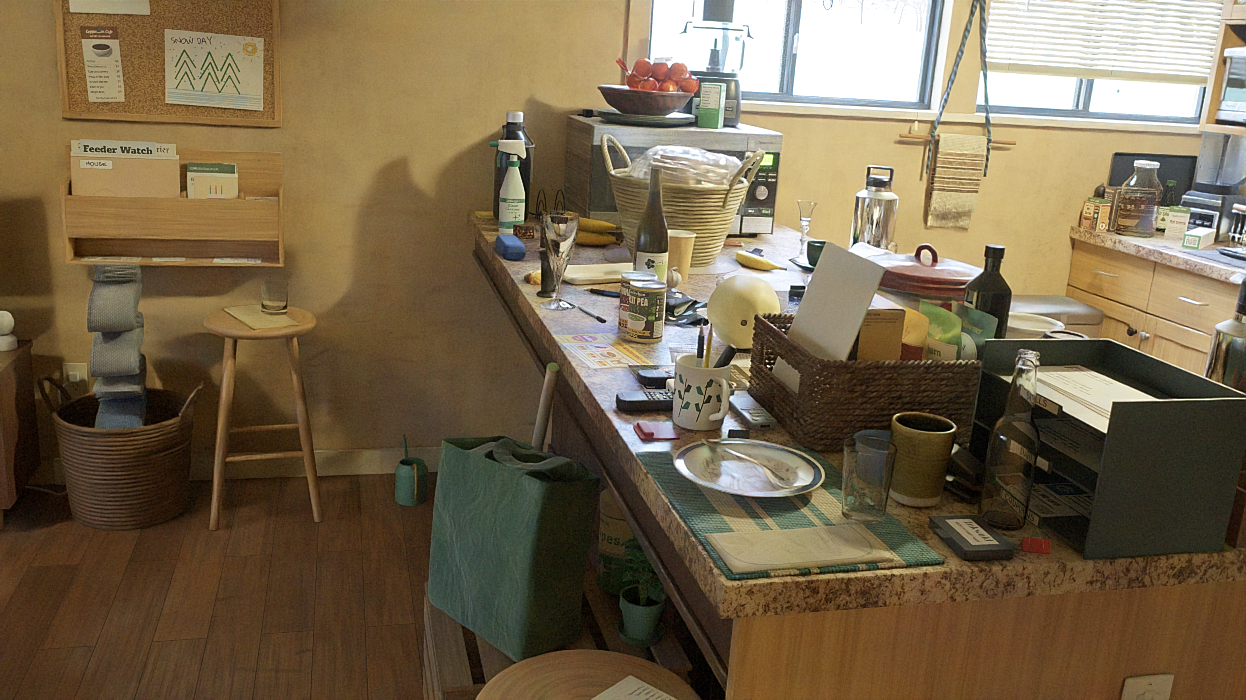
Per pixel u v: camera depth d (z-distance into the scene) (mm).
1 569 2960
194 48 3258
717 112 3342
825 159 3863
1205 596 1360
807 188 3876
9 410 3115
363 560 3141
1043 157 4075
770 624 1210
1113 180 4171
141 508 3228
